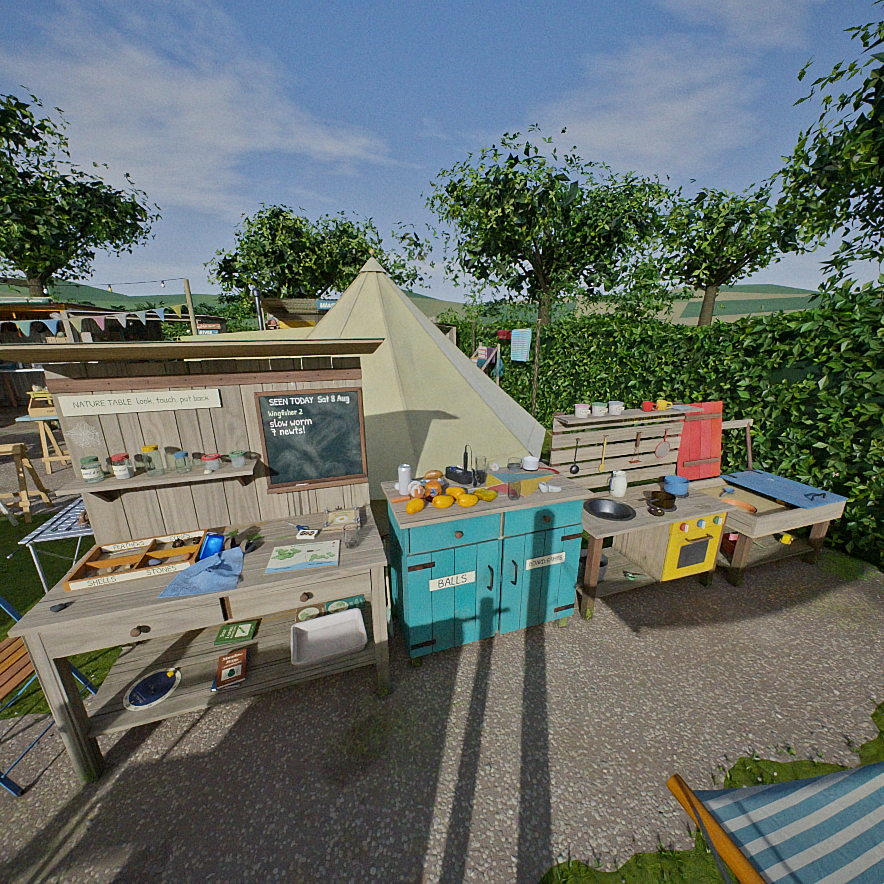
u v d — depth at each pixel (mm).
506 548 1958
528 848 1325
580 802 1452
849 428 2905
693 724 1733
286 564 1618
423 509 1850
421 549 1803
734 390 3727
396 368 3607
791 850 672
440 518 1765
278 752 1631
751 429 3613
